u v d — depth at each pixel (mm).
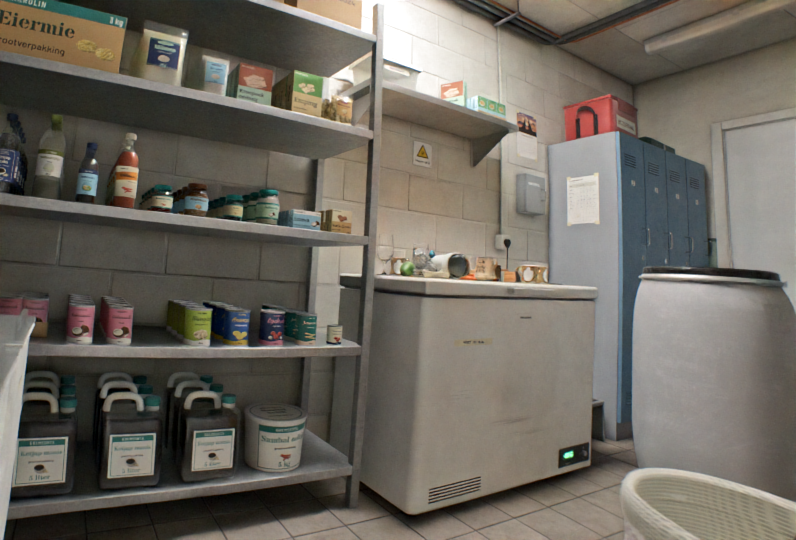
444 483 1519
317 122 1623
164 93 1396
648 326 1764
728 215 2958
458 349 1586
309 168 2134
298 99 1618
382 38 1787
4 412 612
